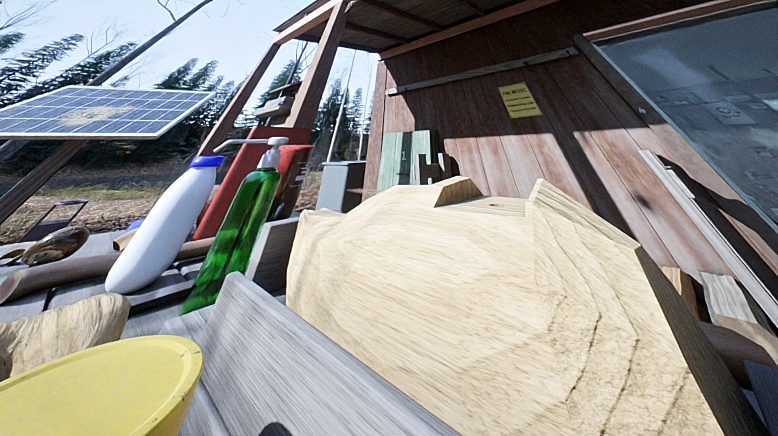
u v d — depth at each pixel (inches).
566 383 3.11
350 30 95.83
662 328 3.37
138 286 9.54
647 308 3.57
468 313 3.96
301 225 9.20
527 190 48.87
